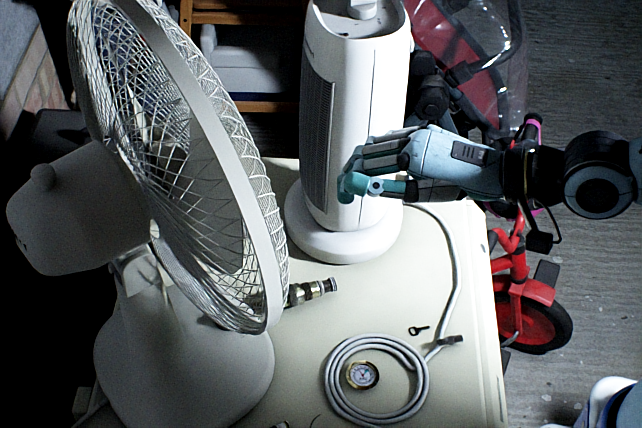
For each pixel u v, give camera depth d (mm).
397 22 998
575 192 879
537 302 1951
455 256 1247
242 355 1079
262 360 1084
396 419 1064
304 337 1151
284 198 1324
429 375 1116
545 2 3192
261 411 1074
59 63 1904
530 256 2352
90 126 876
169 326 984
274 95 2639
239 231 736
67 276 1732
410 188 917
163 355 1008
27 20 1693
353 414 1068
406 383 1107
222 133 674
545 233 858
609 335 2181
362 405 1084
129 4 712
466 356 1138
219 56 2471
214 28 2478
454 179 911
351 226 1198
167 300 962
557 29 3077
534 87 2850
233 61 2485
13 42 1626
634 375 2103
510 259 1873
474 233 1291
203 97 674
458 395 1097
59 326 2010
